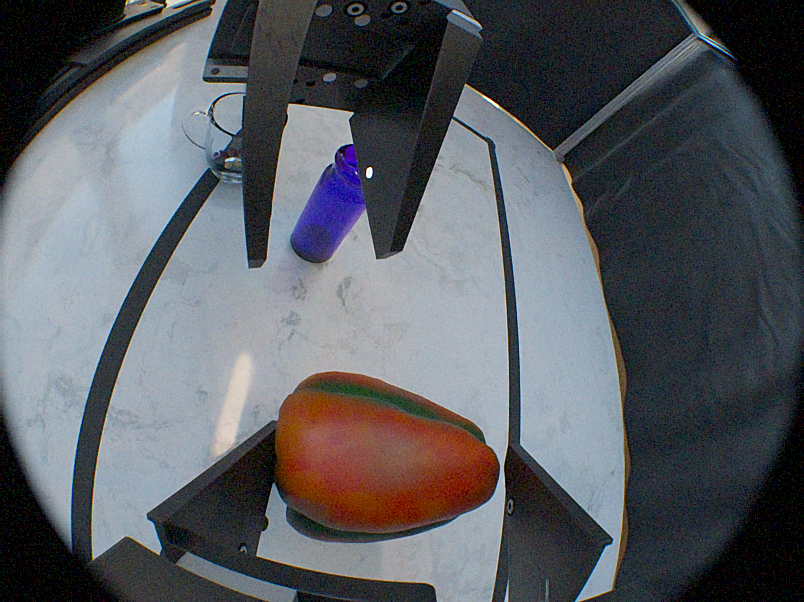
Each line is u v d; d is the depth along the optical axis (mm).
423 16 90
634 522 308
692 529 217
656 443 342
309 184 280
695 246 366
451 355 280
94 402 125
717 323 320
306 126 312
